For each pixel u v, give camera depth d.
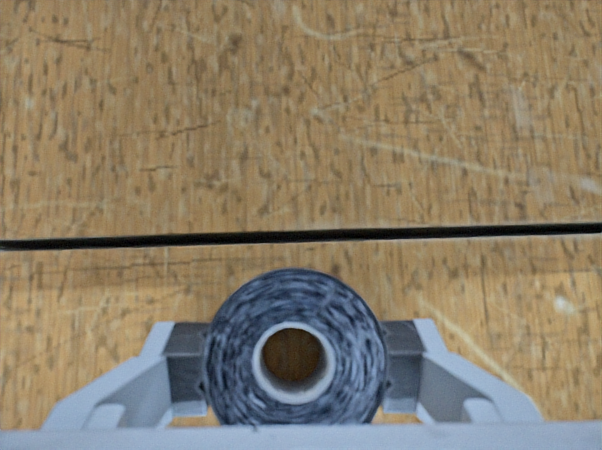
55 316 0.140
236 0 0.161
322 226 0.148
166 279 0.144
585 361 0.144
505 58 0.162
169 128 0.152
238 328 0.112
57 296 0.141
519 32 0.164
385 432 0.080
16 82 0.153
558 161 0.156
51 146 0.150
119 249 0.145
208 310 0.142
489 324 0.145
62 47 0.156
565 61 0.162
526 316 0.146
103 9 0.159
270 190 0.150
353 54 0.160
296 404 0.109
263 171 0.151
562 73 0.161
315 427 0.081
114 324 0.141
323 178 0.151
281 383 0.131
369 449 0.075
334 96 0.157
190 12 0.160
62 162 0.149
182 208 0.148
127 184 0.148
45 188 0.147
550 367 0.143
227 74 0.156
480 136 0.156
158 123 0.152
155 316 0.141
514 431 0.080
